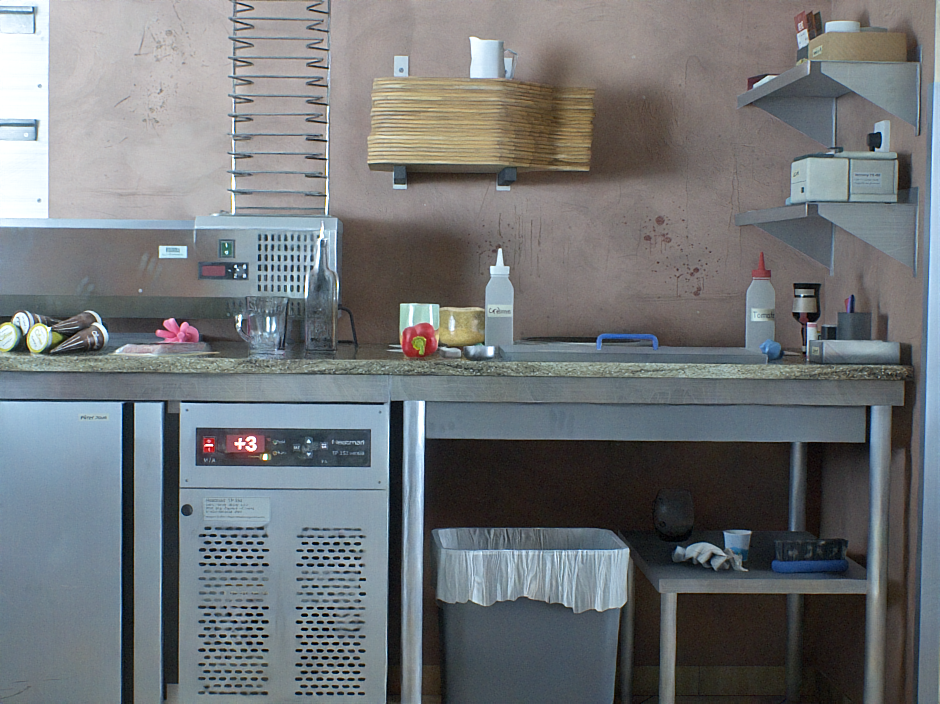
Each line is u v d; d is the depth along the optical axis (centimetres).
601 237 428.8
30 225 420.7
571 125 404.4
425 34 424.8
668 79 427.7
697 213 429.5
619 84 427.2
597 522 432.1
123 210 423.8
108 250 384.5
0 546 346.7
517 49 425.8
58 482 346.6
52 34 421.1
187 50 422.6
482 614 353.5
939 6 344.2
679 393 351.2
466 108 388.1
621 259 429.3
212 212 424.7
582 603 354.4
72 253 384.2
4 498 346.3
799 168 363.2
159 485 347.4
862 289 397.2
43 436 346.0
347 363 345.3
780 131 429.4
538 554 352.2
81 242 384.1
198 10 422.2
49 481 346.5
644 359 350.0
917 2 356.7
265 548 348.9
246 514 348.4
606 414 353.8
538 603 354.2
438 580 354.7
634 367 347.7
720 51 427.9
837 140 421.5
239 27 422.8
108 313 388.8
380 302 427.4
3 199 422.3
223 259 385.6
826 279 431.0
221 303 387.3
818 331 403.4
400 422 429.0
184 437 347.2
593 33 426.4
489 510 430.9
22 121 418.9
